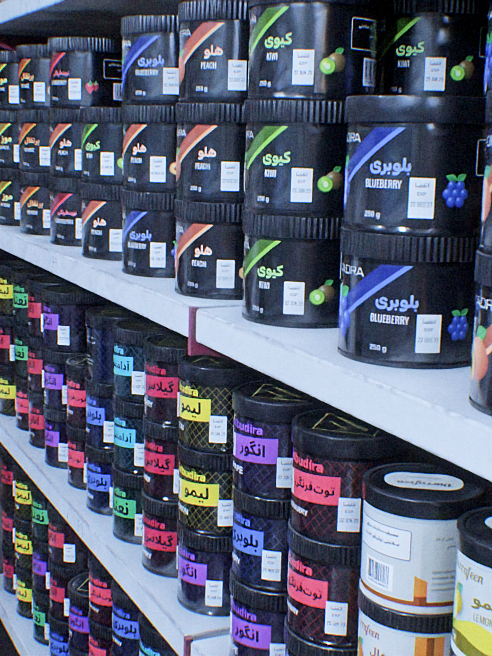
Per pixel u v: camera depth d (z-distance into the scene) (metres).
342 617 0.746
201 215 0.908
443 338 0.659
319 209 0.773
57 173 1.301
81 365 1.284
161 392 1.023
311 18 0.749
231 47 0.878
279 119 0.765
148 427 1.040
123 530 1.138
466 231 0.649
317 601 0.751
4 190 1.557
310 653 0.759
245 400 0.824
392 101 0.635
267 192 0.781
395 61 0.812
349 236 0.674
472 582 0.582
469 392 0.579
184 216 0.921
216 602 0.966
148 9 1.221
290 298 0.787
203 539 0.957
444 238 0.645
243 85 0.884
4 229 1.506
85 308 1.343
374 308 0.664
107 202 1.164
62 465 1.378
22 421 1.549
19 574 1.595
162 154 1.023
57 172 1.301
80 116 1.178
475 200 0.649
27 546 1.575
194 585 0.971
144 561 1.070
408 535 0.645
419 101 0.629
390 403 0.612
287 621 0.784
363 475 0.727
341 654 0.750
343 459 0.726
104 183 1.161
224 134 0.891
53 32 1.542
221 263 0.910
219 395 0.930
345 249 0.681
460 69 0.799
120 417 1.121
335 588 0.744
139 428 1.110
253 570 0.844
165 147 1.021
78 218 1.297
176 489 1.034
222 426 0.934
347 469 0.726
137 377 1.100
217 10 0.874
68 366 1.286
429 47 0.797
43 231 1.431
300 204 0.772
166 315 0.929
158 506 1.040
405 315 0.656
